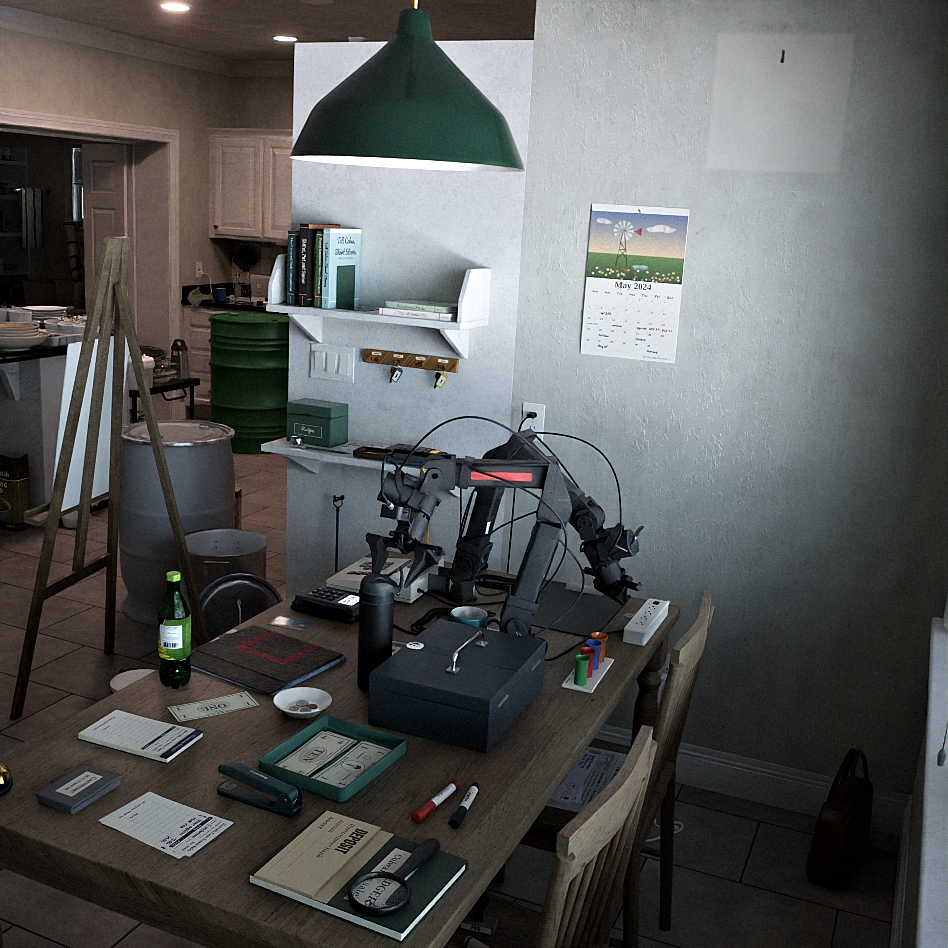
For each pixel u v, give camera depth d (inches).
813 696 121.61
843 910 106.69
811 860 110.39
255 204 314.21
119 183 304.33
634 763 63.80
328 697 79.46
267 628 93.87
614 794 60.29
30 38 250.56
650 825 91.99
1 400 212.29
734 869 112.74
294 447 133.22
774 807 125.35
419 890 57.72
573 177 120.81
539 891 107.40
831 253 111.52
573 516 95.95
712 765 127.62
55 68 259.05
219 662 85.41
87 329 129.44
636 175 117.96
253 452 284.84
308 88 131.70
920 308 109.13
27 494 210.22
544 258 124.05
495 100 122.61
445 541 136.64
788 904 107.19
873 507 114.90
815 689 121.36
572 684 85.54
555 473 83.23
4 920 98.08
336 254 127.76
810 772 123.45
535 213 123.41
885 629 116.92
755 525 120.42
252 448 284.80
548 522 85.87
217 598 153.70
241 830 63.48
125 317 131.89
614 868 69.05
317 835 61.84
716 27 111.54
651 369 121.64
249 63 317.31
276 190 310.52
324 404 134.86
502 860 63.41
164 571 165.73
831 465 115.80
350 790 67.46
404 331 133.07
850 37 106.65
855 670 119.12
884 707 118.62
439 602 102.44
